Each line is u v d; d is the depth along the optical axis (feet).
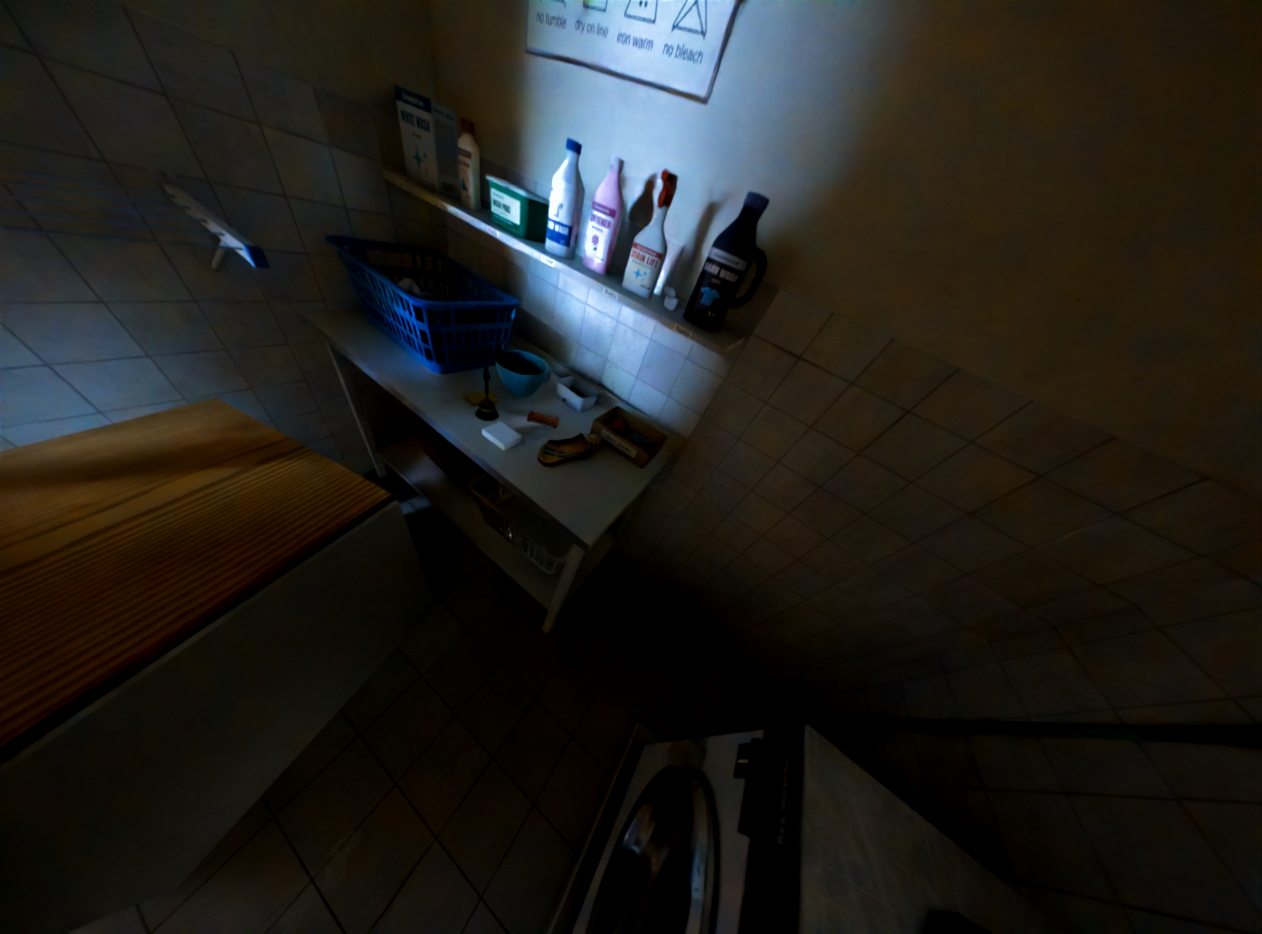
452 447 5.052
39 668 1.331
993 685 2.636
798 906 1.150
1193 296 1.571
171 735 1.693
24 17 1.763
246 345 3.236
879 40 1.716
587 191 2.946
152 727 1.584
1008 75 1.563
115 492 1.886
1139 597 2.180
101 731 1.393
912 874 1.312
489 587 4.529
